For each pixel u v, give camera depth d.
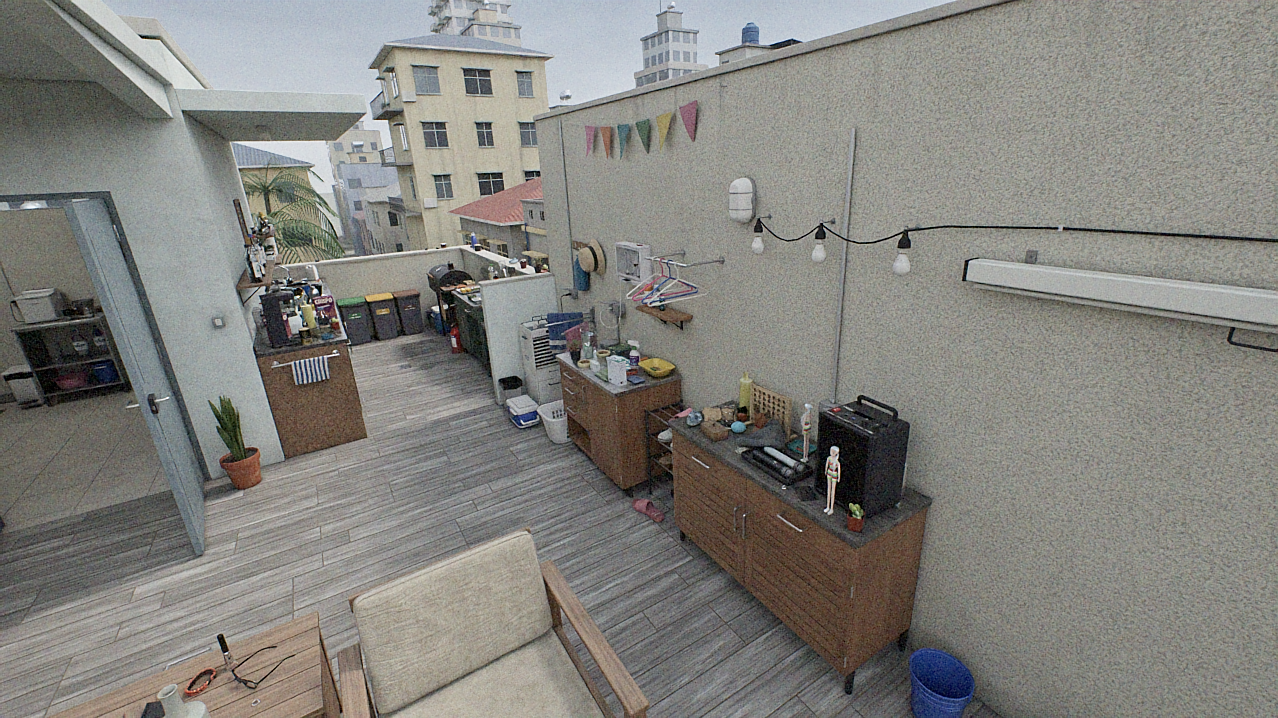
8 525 3.662
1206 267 1.390
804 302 2.556
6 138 3.146
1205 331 1.416
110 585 3.064
